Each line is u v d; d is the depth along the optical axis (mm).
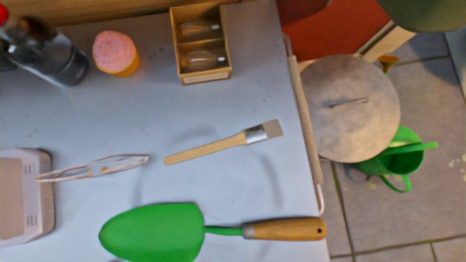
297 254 392
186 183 408
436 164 1179
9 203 348
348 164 1174
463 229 1134
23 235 366
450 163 1180
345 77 797
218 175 410
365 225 1131
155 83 434
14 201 357
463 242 1125
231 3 471
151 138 419
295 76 509
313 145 489
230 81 436
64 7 417
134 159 413
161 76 436
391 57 983
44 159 408
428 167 1176
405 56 1263
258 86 436
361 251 1117
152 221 381
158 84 434
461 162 1181
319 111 778
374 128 775
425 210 1144
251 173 412
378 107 784
